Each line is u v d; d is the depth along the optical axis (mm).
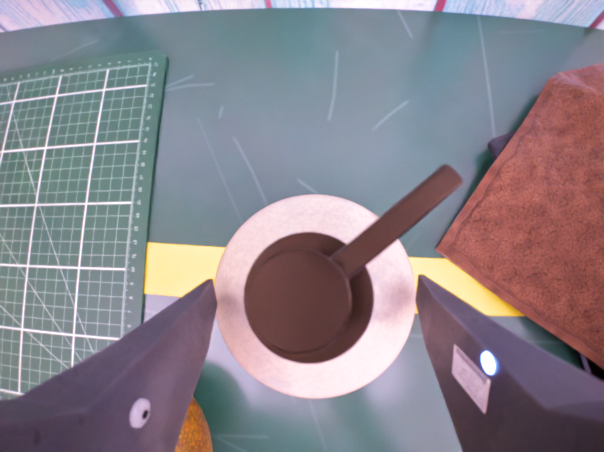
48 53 297
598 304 181
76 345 233
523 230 209
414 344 218
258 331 59
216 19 285
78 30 299
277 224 110
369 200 240
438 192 66
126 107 271
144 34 289
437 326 87
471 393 71
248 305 60
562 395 51
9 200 264
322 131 254
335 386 102
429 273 226
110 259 245
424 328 97
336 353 77
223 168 255
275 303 60
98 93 276
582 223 193
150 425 71
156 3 280
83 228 252
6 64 300
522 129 219
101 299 239
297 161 251
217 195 251
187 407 87
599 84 225
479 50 257
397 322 103
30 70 291
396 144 247
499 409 61
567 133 212
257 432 214
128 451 63
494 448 62
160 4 282
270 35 276
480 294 220
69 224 254
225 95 268
